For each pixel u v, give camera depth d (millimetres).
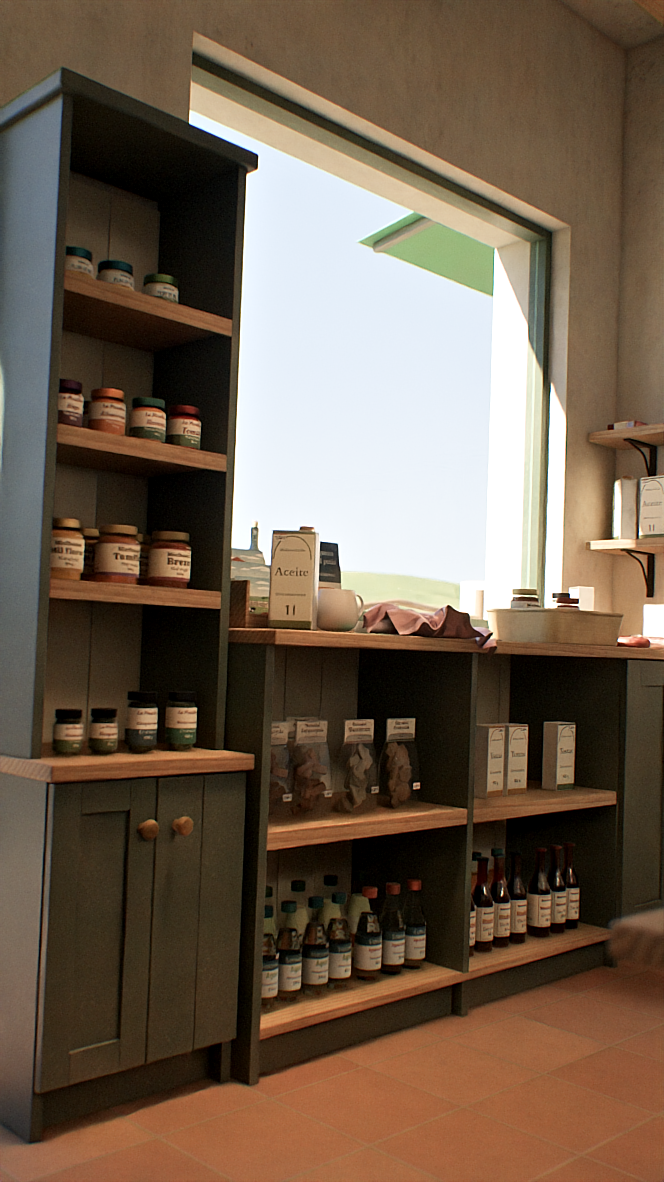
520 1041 2367
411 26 2994
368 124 2888
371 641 2279
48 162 1949
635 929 817
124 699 2320
